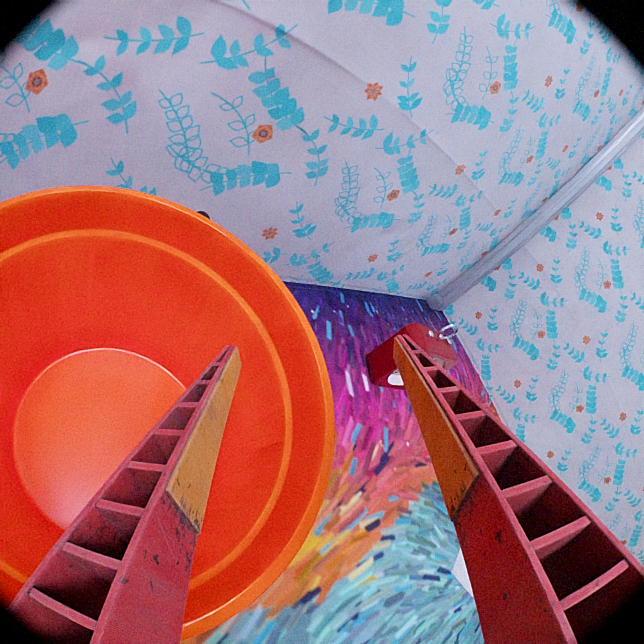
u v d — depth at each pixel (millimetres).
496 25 139
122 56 105
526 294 517
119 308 179
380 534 249
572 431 429
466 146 276
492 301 576
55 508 119
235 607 59
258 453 149
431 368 87
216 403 84
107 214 127
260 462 142
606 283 385
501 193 379
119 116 139
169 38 109
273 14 118
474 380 571
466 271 594
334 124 213
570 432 432
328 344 368
